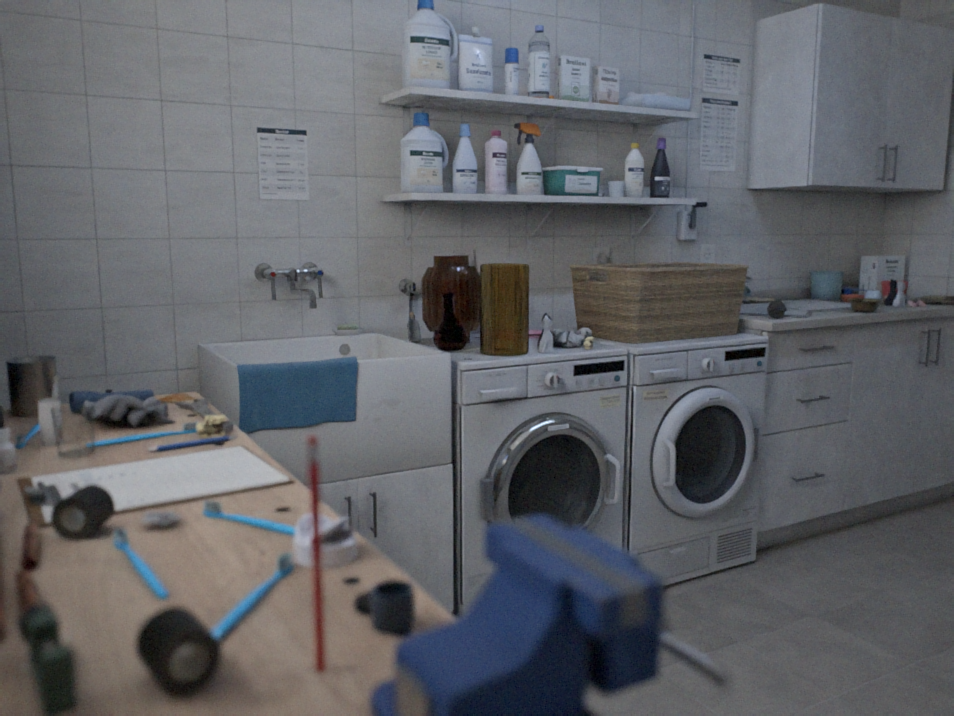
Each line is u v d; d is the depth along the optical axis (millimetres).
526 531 601
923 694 2172
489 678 502
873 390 3271
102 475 1147
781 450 3047
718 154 3478
